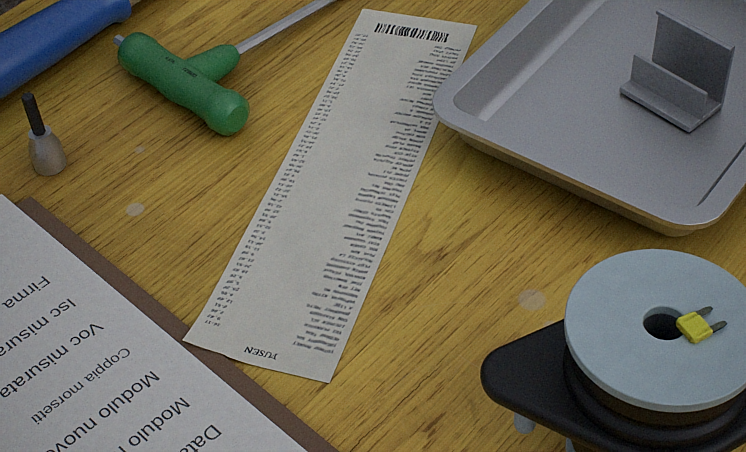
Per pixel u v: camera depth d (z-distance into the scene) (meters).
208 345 0.567
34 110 0.634
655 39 0.676
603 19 0.730
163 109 0.695
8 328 0.581
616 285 0.468
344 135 0.671
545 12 0.699
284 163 0.658
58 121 0.692
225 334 0.575
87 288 0.596
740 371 0.437
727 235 0.605
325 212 0.630
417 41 0.727
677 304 0.460
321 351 0.566
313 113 0.686
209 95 0.667
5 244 0.620
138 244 0.621
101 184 0.654
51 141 0.649
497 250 0.606
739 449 0.518
